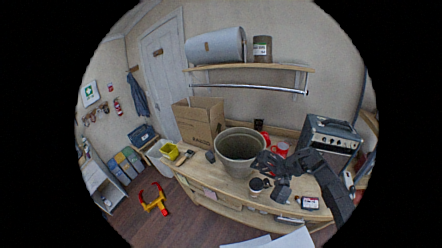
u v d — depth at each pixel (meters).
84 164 0.570
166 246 0.711
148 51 1.023
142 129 1.889
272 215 0.884
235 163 0.426
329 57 0.443
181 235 0.867
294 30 0.464
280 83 0.689
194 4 0.568
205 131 0.682
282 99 0.739
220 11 0.560
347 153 0.363
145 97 1.532
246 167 0.441
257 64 0.494
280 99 0.746
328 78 0.514
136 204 1.111
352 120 0.527
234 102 0.926
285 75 0.647
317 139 0.423
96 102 0.980
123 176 1.300
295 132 0.779
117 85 1.269
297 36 0.478
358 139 0.299
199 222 1.022
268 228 0.778
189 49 0.592
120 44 1.037
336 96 0.536
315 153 0.209
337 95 0.529
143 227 0.849
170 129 1.644
